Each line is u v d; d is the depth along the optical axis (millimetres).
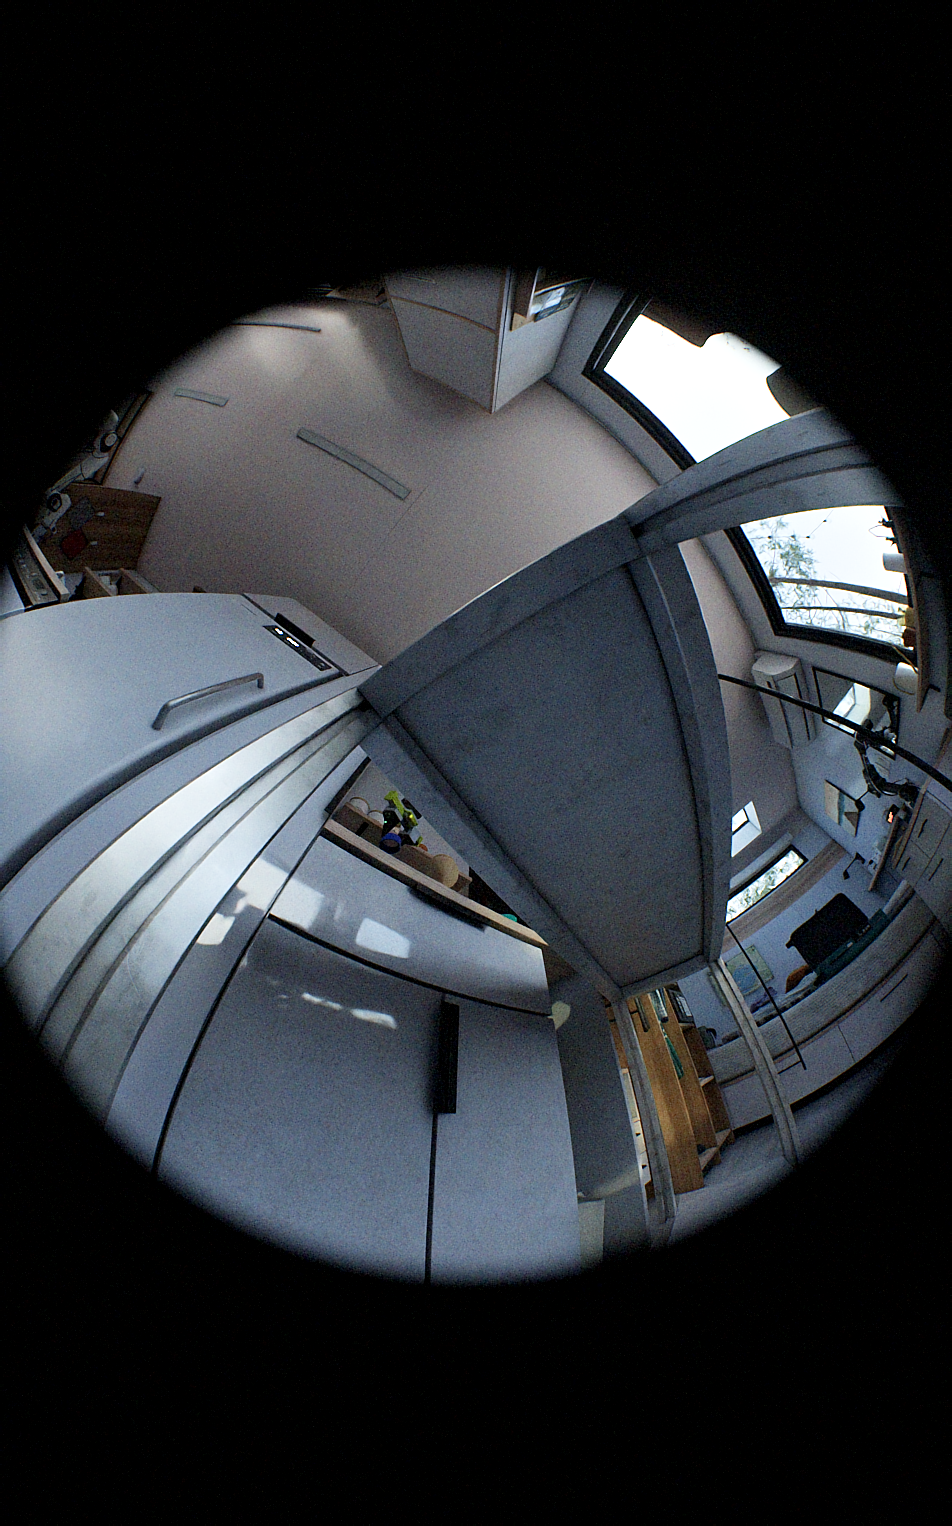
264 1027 208
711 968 544
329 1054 230
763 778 1830
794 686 1113
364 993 318
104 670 266
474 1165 188
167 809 66
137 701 306
